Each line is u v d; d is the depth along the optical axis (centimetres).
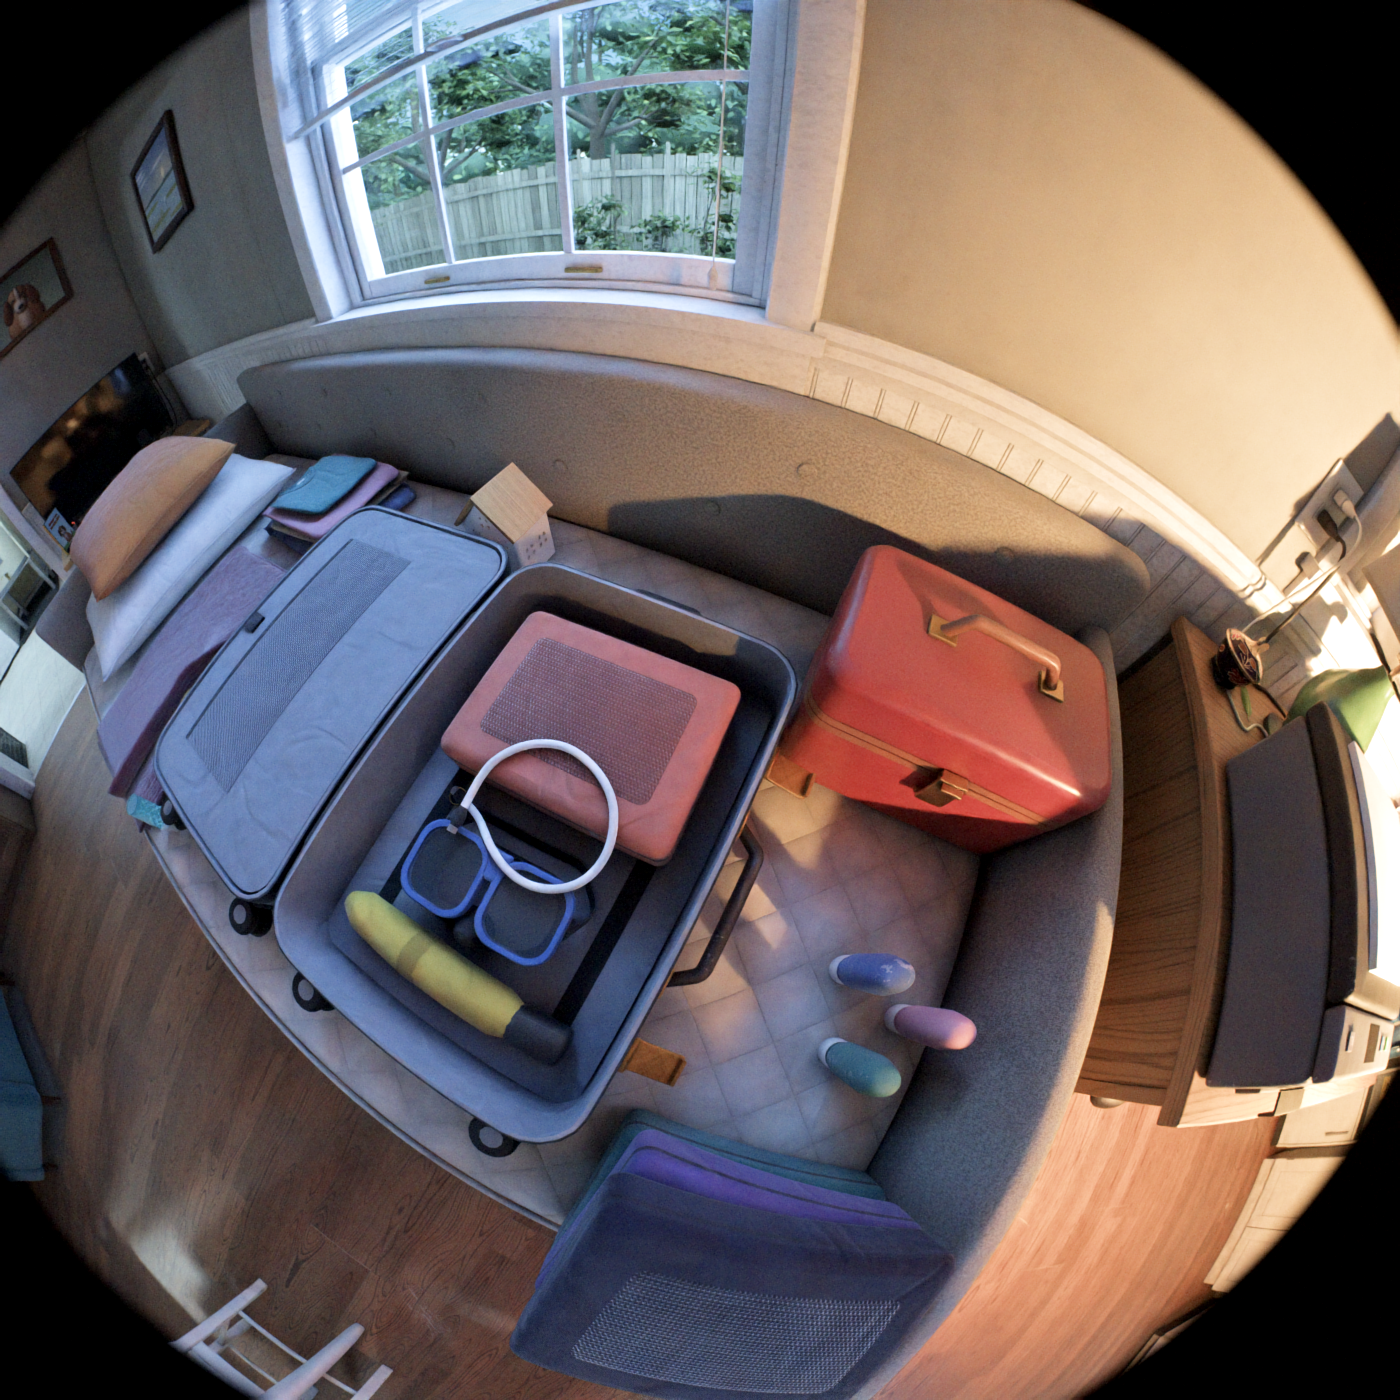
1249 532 25.1
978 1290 32.9
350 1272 35.7
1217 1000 15.9
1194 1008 17.4
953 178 19.8
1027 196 17.3
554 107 26.1
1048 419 33.7
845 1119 32.1
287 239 43.5
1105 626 40.9
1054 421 33.4
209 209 32.2
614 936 39.5
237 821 35.1
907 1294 10.3
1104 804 31.1
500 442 64.7
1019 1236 40.7
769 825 47.7
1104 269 18.5
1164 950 25.4
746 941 41.8
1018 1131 19.0
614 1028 35.3
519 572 50.4
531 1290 43.0
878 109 16.5
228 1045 63.7
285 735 40.1
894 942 41.2
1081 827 32.3
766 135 25.4
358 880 40.7
